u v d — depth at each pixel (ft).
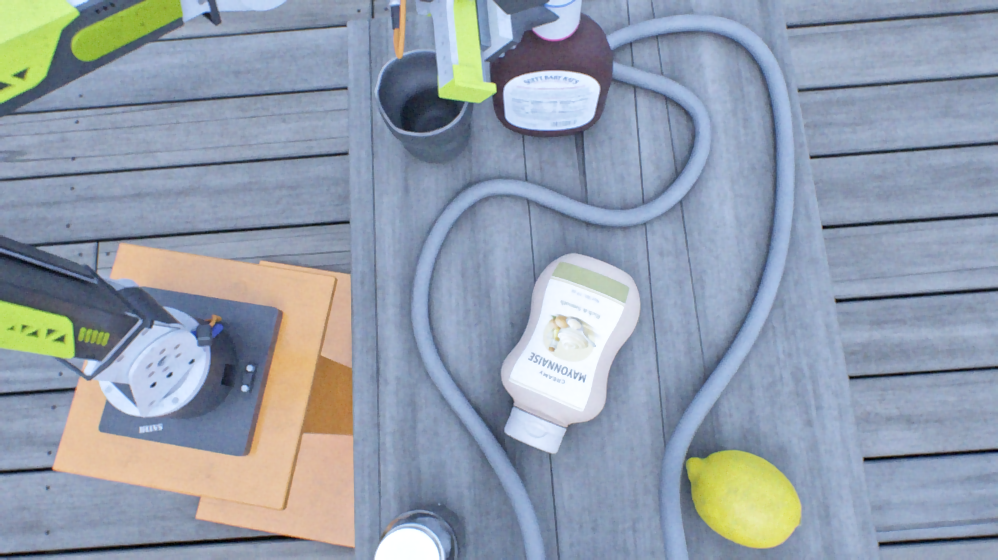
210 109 4.722
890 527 3.970
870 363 4.186
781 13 2.472
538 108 2.151
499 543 2.101
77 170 4.658
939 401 4.118
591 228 2.316
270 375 2.199
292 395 2.182
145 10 1.045
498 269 2.295
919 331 4.218
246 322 2.190
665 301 2.251
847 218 4.390
